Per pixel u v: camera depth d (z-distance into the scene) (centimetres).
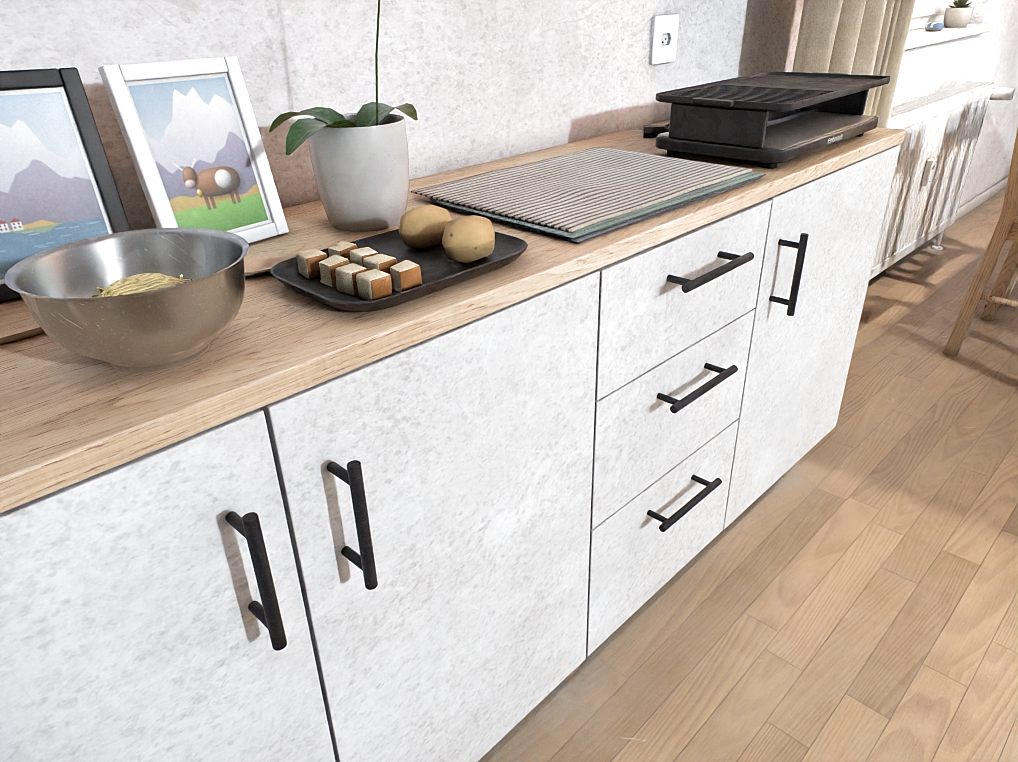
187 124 80.5
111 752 57.8
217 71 81.9
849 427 197.9
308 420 61.1
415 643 81.7
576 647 111.3
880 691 124.8
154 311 52.5
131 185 87.6
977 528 160.9
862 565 151.3
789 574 149.3
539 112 132.8
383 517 71.5
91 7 79.5
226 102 83.6
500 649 95.4
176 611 57.9
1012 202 209.1
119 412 52.4
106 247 63.1
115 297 50.6
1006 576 148.1
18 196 71.0
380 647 77.5
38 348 62.3
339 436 64.1
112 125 84.3
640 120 155.3
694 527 130.4
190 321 54.5
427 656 84.1
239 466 57.7
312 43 98.1
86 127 72.7
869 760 114.0
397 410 68.2
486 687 95.8
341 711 76.2
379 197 88.5
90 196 74.4
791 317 131.8
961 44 286.3
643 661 130.8
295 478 62.1
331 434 63.4
